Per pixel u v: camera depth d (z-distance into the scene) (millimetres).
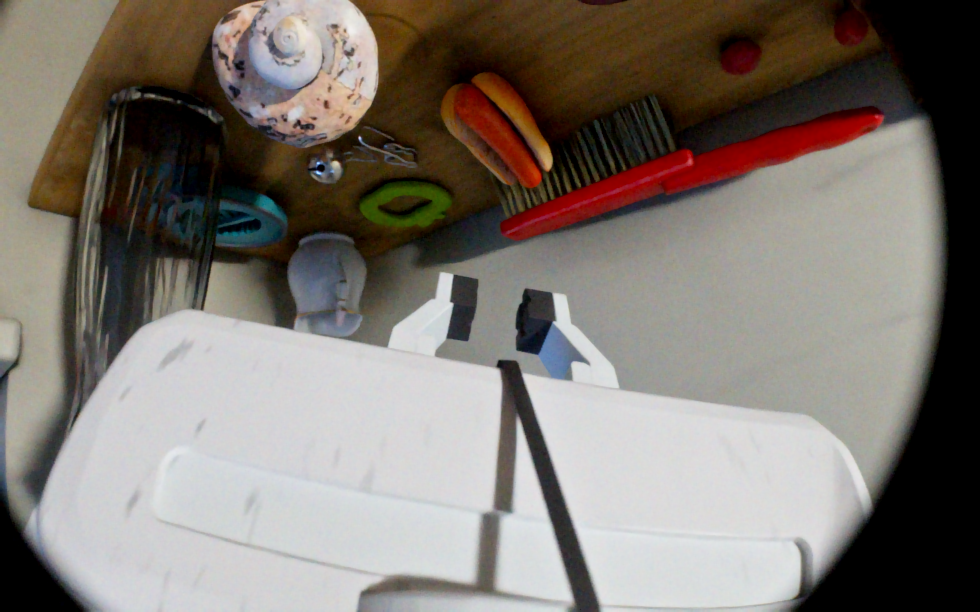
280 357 109
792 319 289
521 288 432
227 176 356
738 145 281
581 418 106
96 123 272
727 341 313
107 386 95
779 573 80
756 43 267
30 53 384
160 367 101
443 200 422
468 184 416
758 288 307
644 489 93
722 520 88
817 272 284
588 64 278
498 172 335
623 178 322
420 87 284
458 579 77
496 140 283
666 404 113
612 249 384
